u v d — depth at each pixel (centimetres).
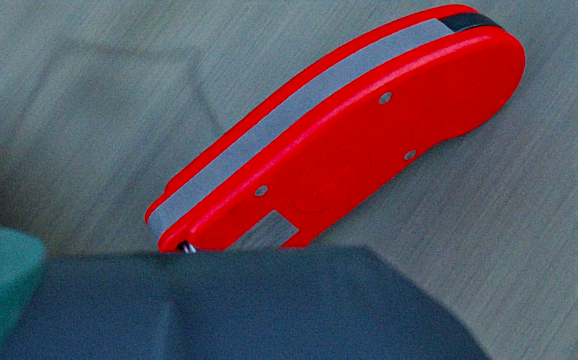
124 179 28.9
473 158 21.9
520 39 23.2
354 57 20.1
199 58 30.3
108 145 30.4
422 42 19.9
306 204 20.9
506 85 21.4
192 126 28.5
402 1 26.3
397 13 26.1
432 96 20.3
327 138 19.5
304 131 19.3
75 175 30.5
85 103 32.6
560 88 21.7
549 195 20.4
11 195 32.0
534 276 19.5
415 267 21.2
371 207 22.8
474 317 19.8
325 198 21.1
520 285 19.6
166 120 29.4
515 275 19.8
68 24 36.6
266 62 28.2
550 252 19.6
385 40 20.2
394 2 26.5
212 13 31.3
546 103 21.7
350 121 19.5
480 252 20.5
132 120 30.4
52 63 35.6
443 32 20.1
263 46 28.7
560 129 21.1
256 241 21.0
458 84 20.4
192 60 30.4
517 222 20.4
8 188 32.4
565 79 21.8
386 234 22.1
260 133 20.0
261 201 19.9
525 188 20.8
